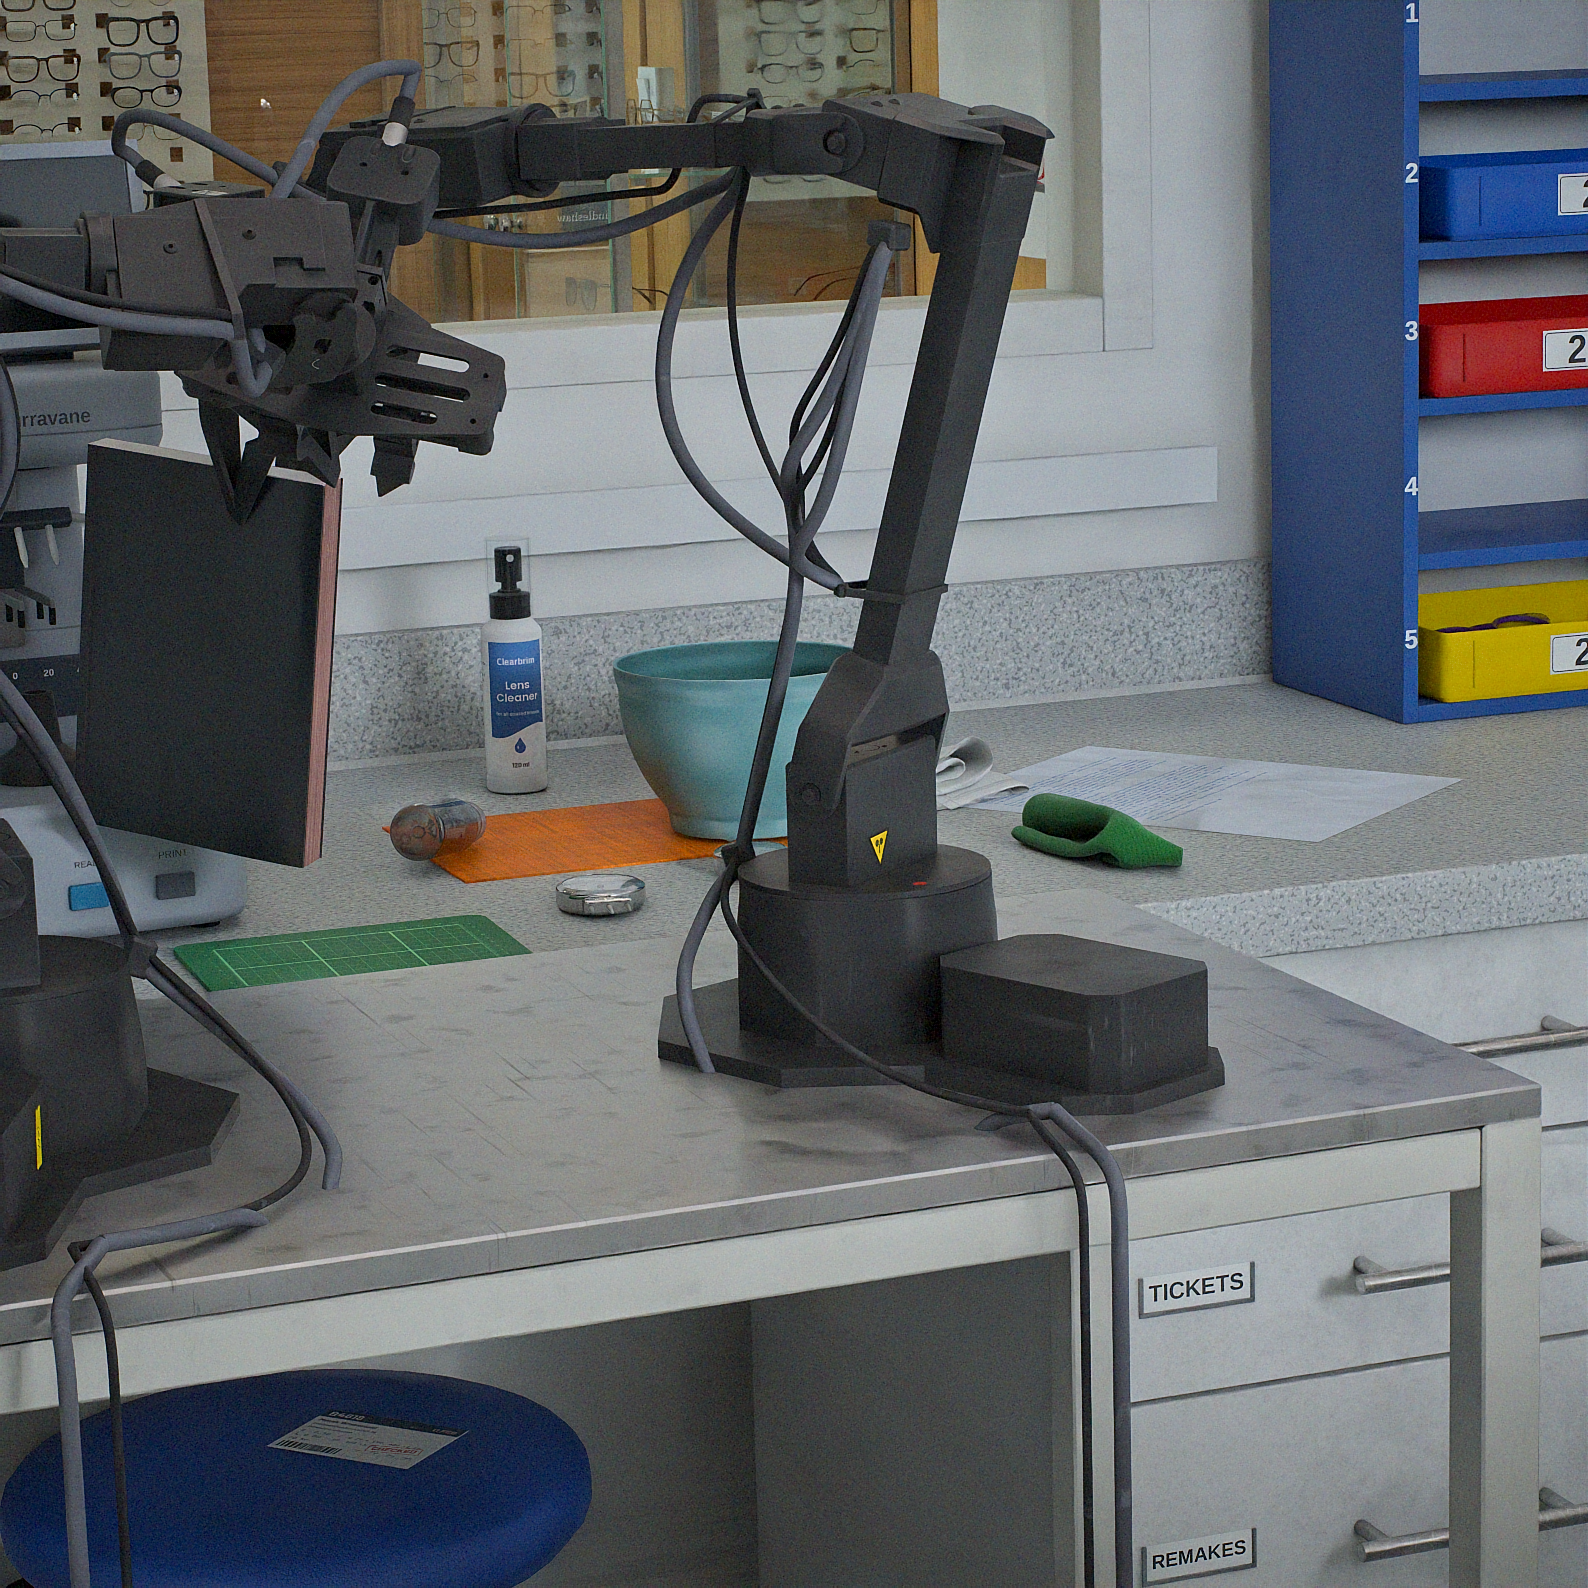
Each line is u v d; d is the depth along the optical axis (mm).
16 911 1791
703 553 2898
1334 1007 2025
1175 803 2611
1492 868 2414
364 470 2800
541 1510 2402
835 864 1947
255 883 2456
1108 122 2948
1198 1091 1878
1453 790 2630
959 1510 2613
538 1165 1793
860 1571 2800
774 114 1885
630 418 2861
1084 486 2965
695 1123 1852
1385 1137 1850
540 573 2858
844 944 1934
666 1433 3007
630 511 2846
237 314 1769
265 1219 1719
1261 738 2825
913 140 1850
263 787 2189
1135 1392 2424
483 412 1913
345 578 2809
